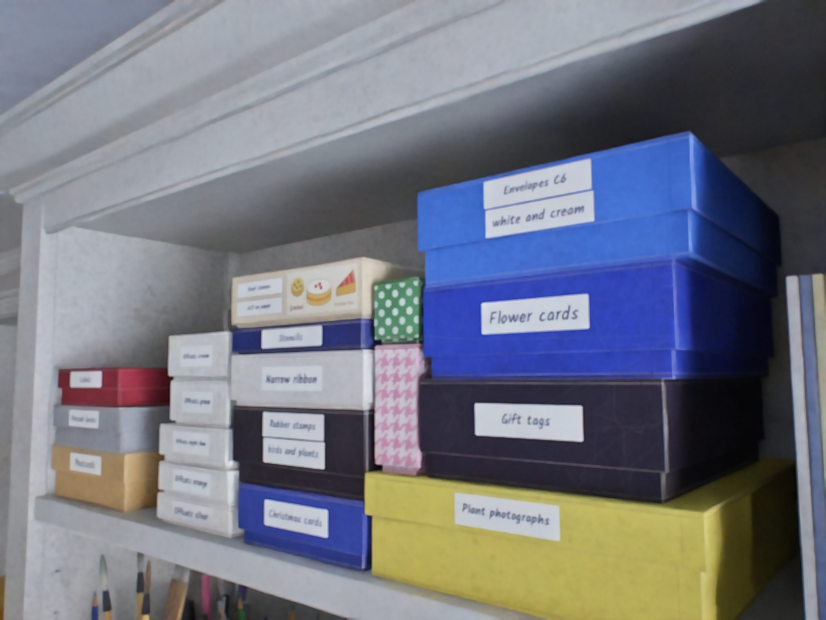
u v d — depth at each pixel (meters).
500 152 0.599
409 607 0.438
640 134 0.557
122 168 0.718
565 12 0.389
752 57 0.423
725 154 0.608
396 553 0.469
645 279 0.371
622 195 0.382
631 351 0.377
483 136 0.559
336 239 0.938
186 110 0.618
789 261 0.576
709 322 0.407
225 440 0.601
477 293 0.443
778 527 0.487
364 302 0.506
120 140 0.695
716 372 0.425
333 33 0.485
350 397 0.503
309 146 0.532
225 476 0.595
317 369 0.527
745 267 0.461
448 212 0.460
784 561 0.496
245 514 0.574
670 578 0.350
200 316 1.027
